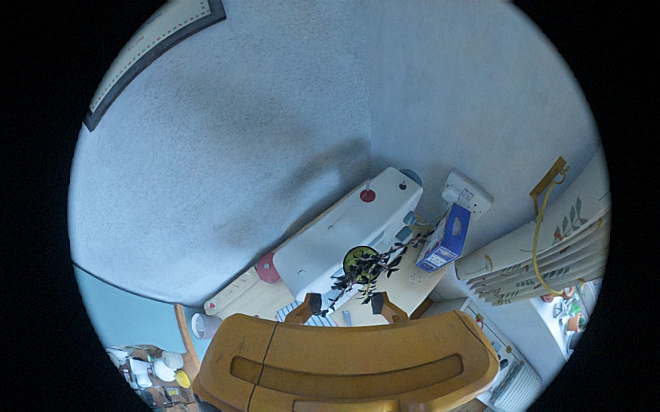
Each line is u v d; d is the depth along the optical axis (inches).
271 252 22.36
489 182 10.95
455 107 9.67
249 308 17.87
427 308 37.05
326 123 15.93
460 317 3.13
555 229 3.83
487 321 18.32
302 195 21.09
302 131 14.80
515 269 8.48
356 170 25.48
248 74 7.80
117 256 4.84
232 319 3.43
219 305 17.62
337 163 21.50
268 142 13.19
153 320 7.59
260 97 9.81
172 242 10.75
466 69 6.36
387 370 2.24
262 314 17.37
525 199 7.84
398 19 6.40
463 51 5.34
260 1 3.36
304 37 7.73
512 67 3.16
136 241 6.92
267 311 17.59
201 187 10.90
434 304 35.34
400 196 11.77
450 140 12.38
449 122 11.20
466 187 12.69
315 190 22.19
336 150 19.73
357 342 3.11
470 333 2.47
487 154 9.70
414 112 13.66
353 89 14.62
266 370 2.20
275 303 18.17
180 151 7.76
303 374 2.26
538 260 5.70
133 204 5.82
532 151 5.53
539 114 3.48
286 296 18.62
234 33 4.61
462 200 13.98
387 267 4.32
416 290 16.91
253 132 11.54
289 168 16.87
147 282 9.01
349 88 14.25
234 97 8.41
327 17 6.87
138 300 6.93
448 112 10.59
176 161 7.89
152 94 3.45
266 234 21.00
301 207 22.52
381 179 12.92
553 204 4.23
